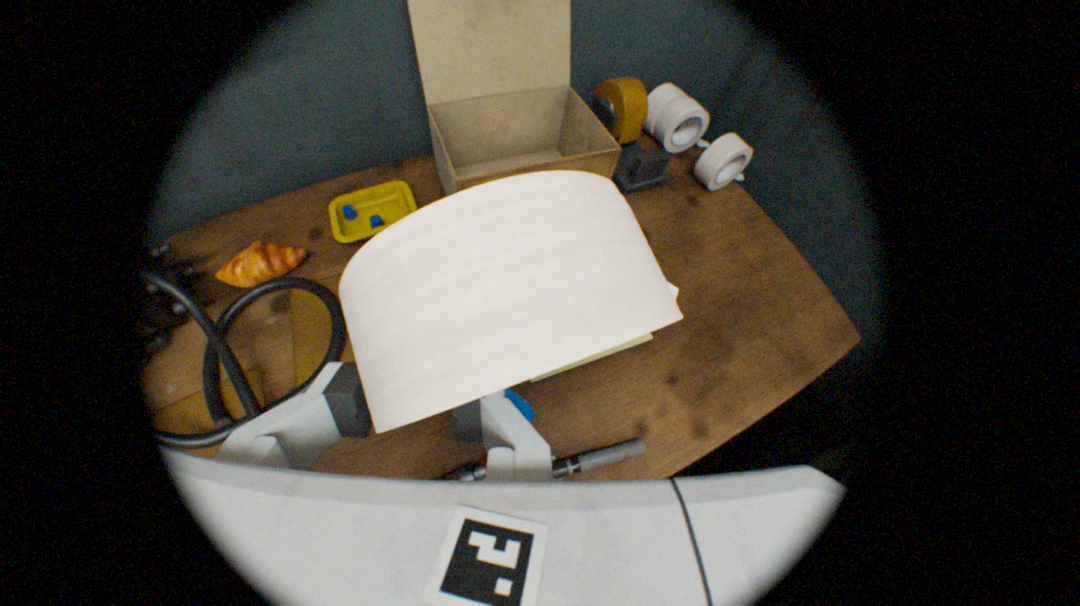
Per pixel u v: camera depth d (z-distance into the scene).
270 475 0.057
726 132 0.748
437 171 0.535
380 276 0.066
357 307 0.072
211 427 0.338
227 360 0.327
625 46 0.525
